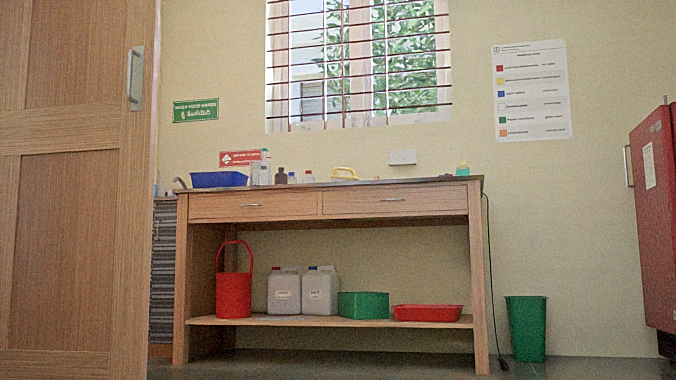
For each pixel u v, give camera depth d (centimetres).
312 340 339.6
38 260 184.2
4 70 198.7
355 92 357.4
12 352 180.7
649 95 314.1
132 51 181.0
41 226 185.7
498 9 341.4
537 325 285.0
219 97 378.1
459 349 318.9
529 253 317.3
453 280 325.0
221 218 292.4
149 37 185.4
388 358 301.1
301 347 340.6
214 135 374.9
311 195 282.5
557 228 315.6
